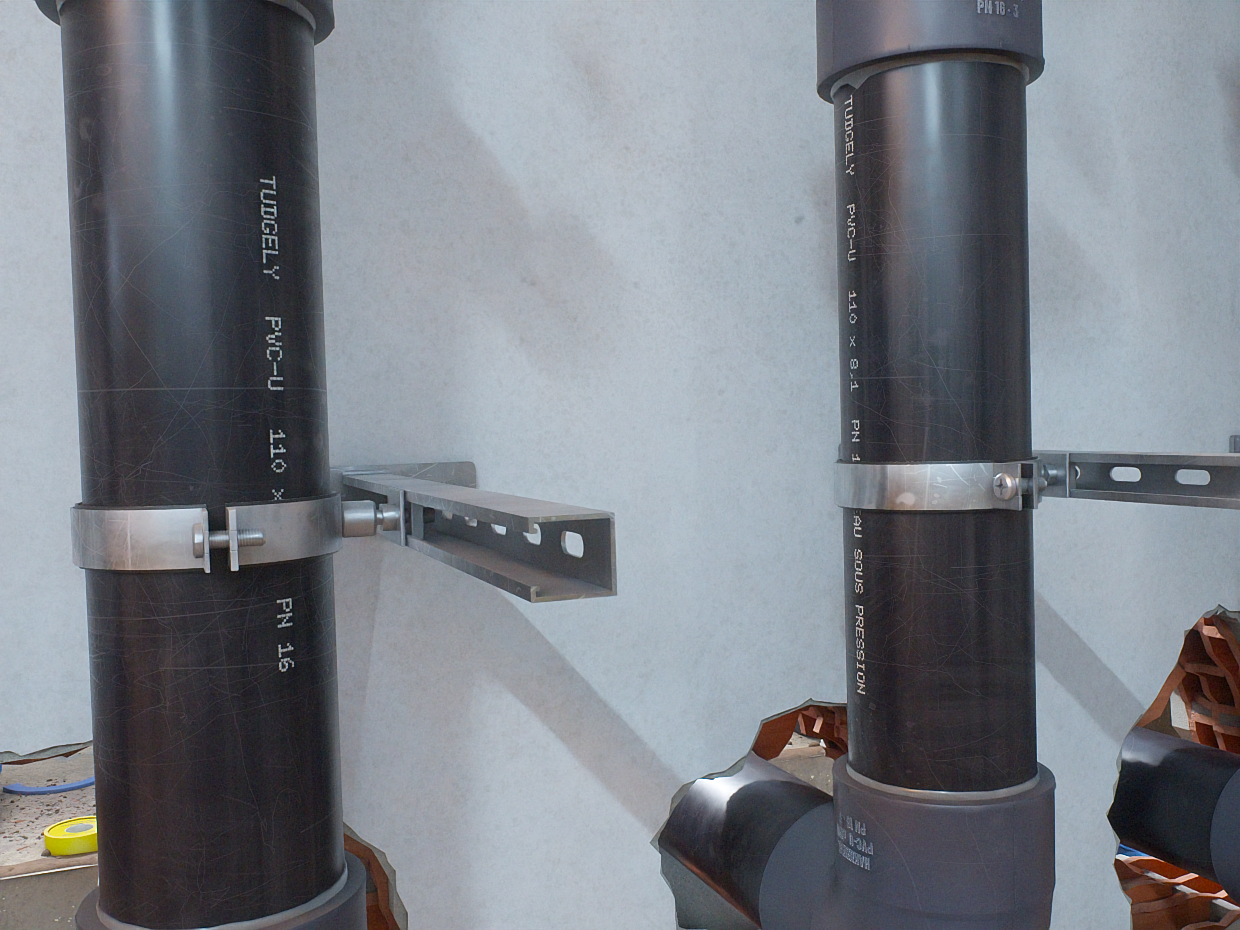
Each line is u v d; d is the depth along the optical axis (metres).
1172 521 1.034
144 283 0.492
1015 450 0.656
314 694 0.533
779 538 0.890
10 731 0.700
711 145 0.861
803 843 0.780
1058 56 0.976
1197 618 1.048
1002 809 0.644
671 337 0.853
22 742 0.703
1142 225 1.014
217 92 0.496
